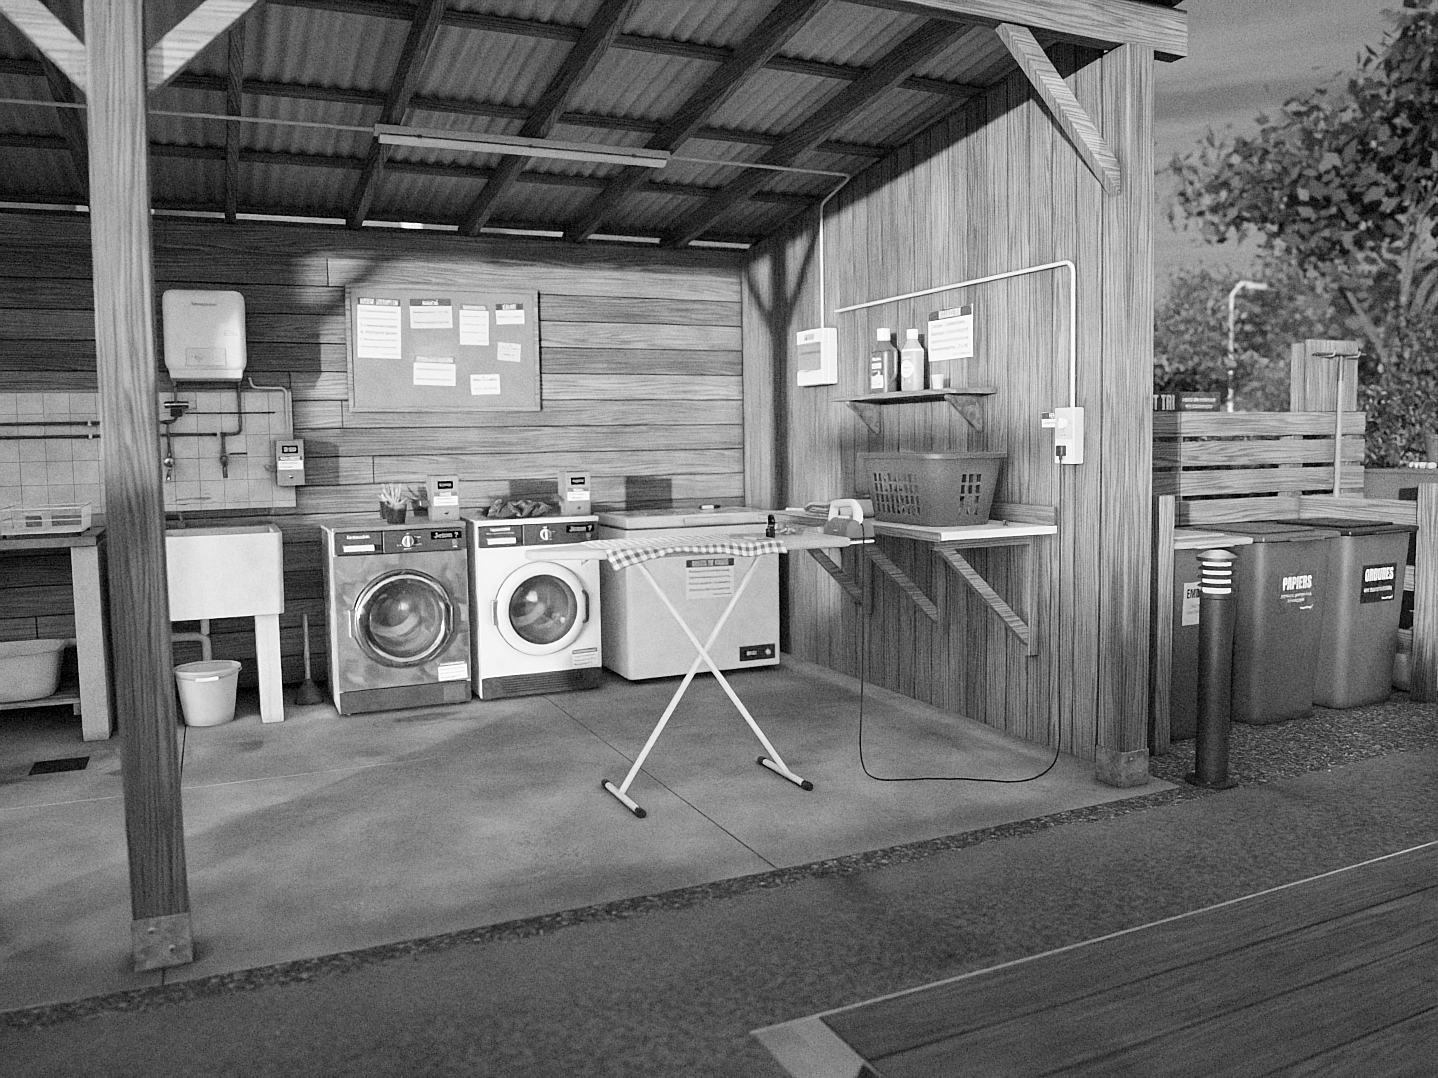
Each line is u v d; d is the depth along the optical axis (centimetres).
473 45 404.3
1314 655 469.8
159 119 440.3
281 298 532.1
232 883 307.9
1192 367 1404.4
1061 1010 234.4
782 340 592.1
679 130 461.8
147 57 246.8
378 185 537.9
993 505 435.5
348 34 388.6
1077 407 389.0
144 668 251.9
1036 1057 216.5
